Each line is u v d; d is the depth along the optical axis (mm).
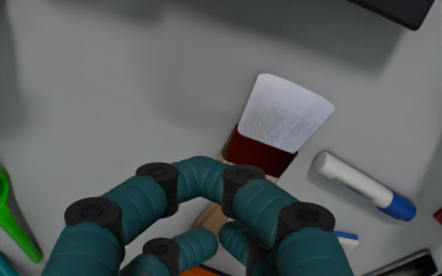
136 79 227
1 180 294
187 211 315
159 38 207
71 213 95
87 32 204
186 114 244
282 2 188
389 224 319
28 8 192
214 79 224
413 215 283
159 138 260
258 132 237
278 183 285
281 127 232
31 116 251
